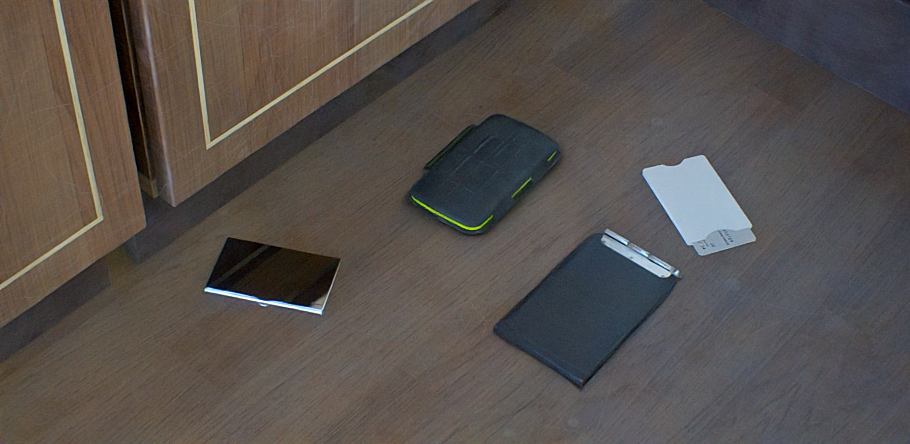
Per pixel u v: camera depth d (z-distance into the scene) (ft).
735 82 4.218
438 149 3.969
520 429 3.318
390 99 4.108
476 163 3.836
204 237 3.707
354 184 3.862
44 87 2.725
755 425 3.345
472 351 3.475
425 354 3.464
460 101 4.112
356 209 3.797
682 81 4.211
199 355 3.436
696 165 3.942
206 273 3.621
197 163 3.242
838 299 3.631
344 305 3.563
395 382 3.401
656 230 3.781
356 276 3.632
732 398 3.399
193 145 3.195
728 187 3.904
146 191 3.304
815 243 3.767
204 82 3.108
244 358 3.435
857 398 3.408
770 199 3.878
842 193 3.904
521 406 3.364
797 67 4.280
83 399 3.329
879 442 3.318
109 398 3.334
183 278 3.606
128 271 3.615
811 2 4.175
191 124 3.150
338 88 3.532
